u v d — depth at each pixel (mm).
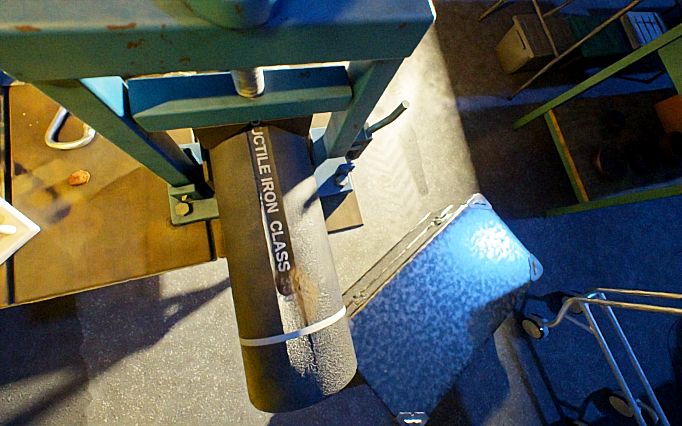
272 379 246
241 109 239
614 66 1147
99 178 420
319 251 287
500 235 1066
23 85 428
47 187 404
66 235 395
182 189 372
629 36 1757
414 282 954
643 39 1760
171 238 422
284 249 266
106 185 420
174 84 226
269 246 264
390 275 962
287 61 185
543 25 1466
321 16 160
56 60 144
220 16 138
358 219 490
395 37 187
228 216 282
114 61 153
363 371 857
